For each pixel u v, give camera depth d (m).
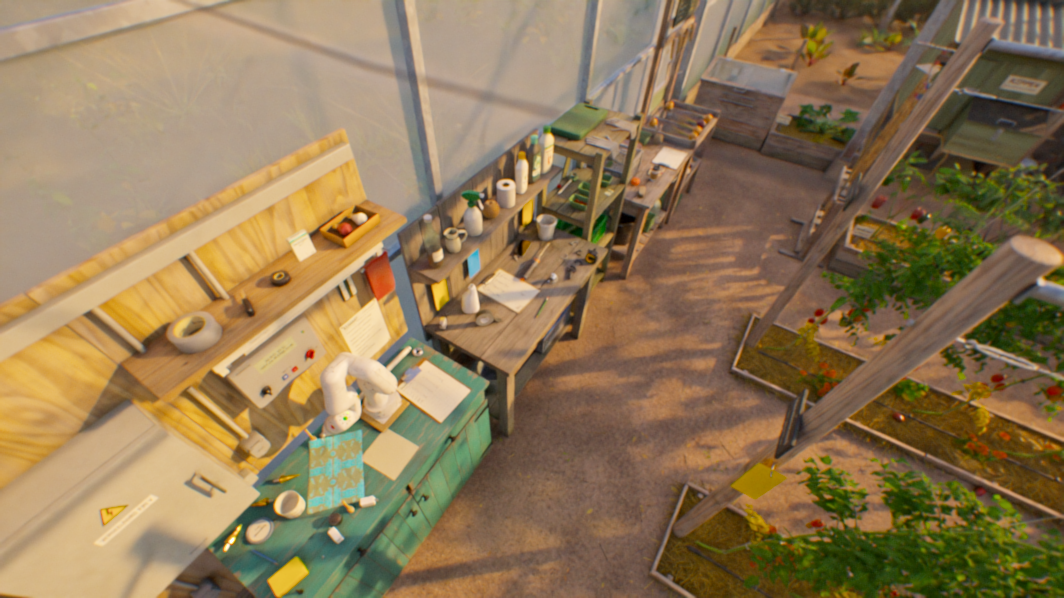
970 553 1.202
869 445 2.794
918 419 2.849
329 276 1.322
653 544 2.409
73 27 0.855
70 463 1.045
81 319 0.994
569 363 3.189
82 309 0.963
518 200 2.253
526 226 2.817
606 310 3.528
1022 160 4.175
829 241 2.419
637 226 3.306
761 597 2.201
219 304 1.233
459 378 2.066
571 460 2.715
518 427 2.858
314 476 1.758
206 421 1.405
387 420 1.906
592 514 2.509
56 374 1.000
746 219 4.325
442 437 1.873
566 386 3.062
